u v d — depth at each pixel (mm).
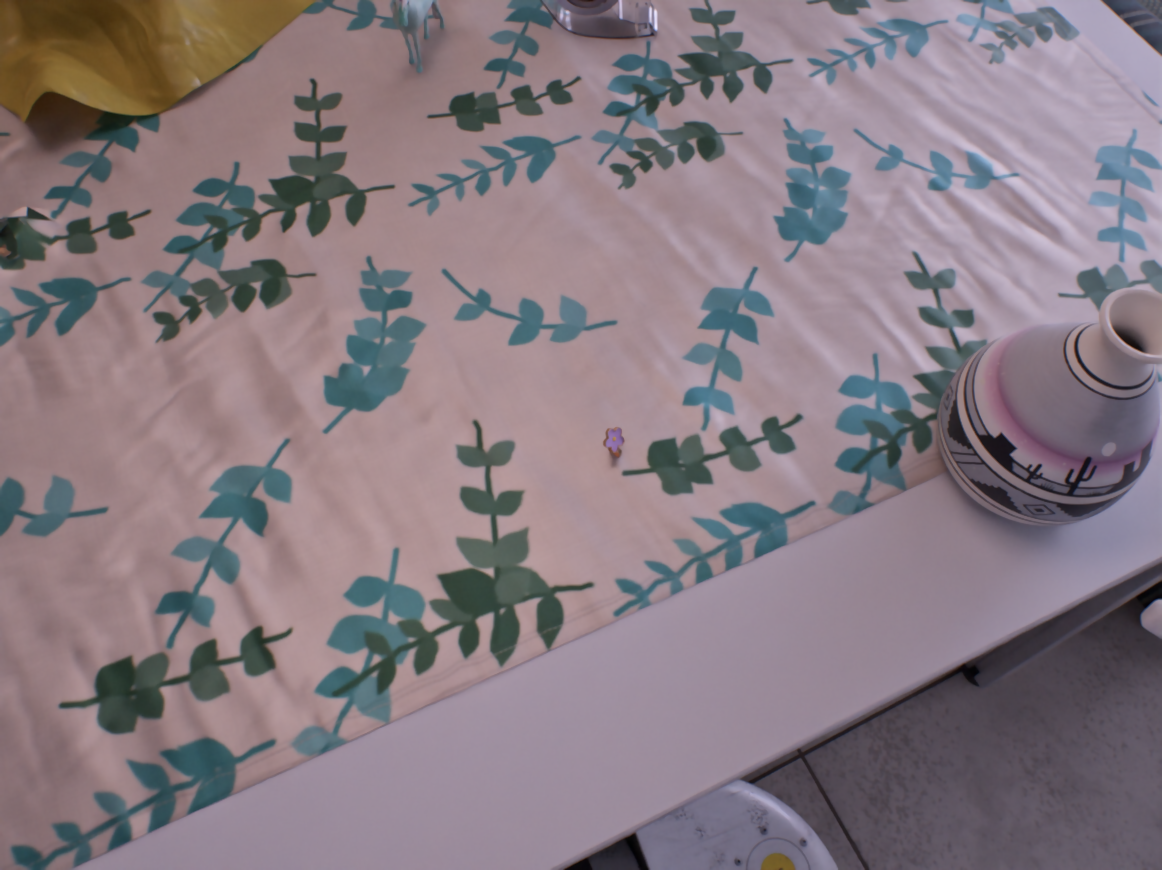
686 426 572
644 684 496
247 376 578
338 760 473
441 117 690
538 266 627
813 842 817
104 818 456
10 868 444
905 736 1231
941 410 546
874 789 1198
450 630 506
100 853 448
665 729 485
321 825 458
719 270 630
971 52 744
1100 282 636
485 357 591
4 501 533
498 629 507
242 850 452
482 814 463
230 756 471
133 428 559
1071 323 495
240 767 469
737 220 652
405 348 592
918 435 574
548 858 454
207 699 484
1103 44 755
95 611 505
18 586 510
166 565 518
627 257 633
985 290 630
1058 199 671
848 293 625
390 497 542
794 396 584
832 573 530
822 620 516
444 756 476
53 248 618
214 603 509
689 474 556
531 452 560
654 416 574
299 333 595
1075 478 489
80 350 583
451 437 563
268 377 579
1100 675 1279
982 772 1213
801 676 501
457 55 723
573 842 458
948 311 620
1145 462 499
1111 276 639
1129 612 1324
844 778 1204
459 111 694
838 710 493
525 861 453
